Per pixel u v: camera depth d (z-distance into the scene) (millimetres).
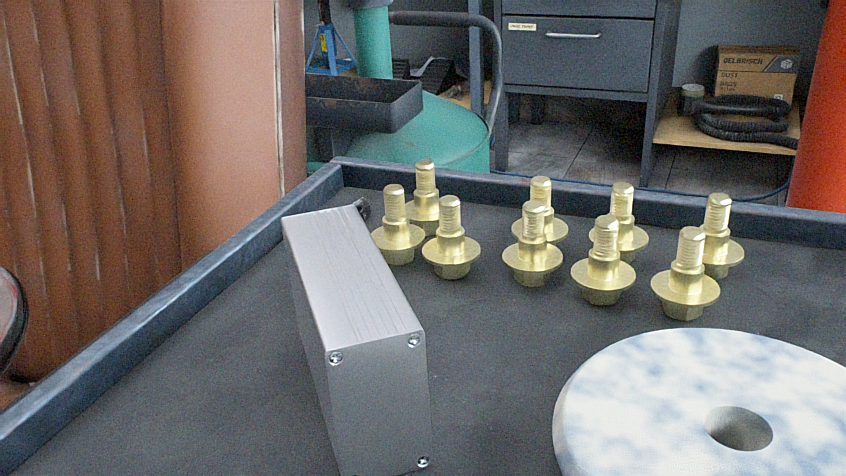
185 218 765
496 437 310
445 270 418
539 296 402
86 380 340
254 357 368
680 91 2603
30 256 923
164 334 385
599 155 2746
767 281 402
